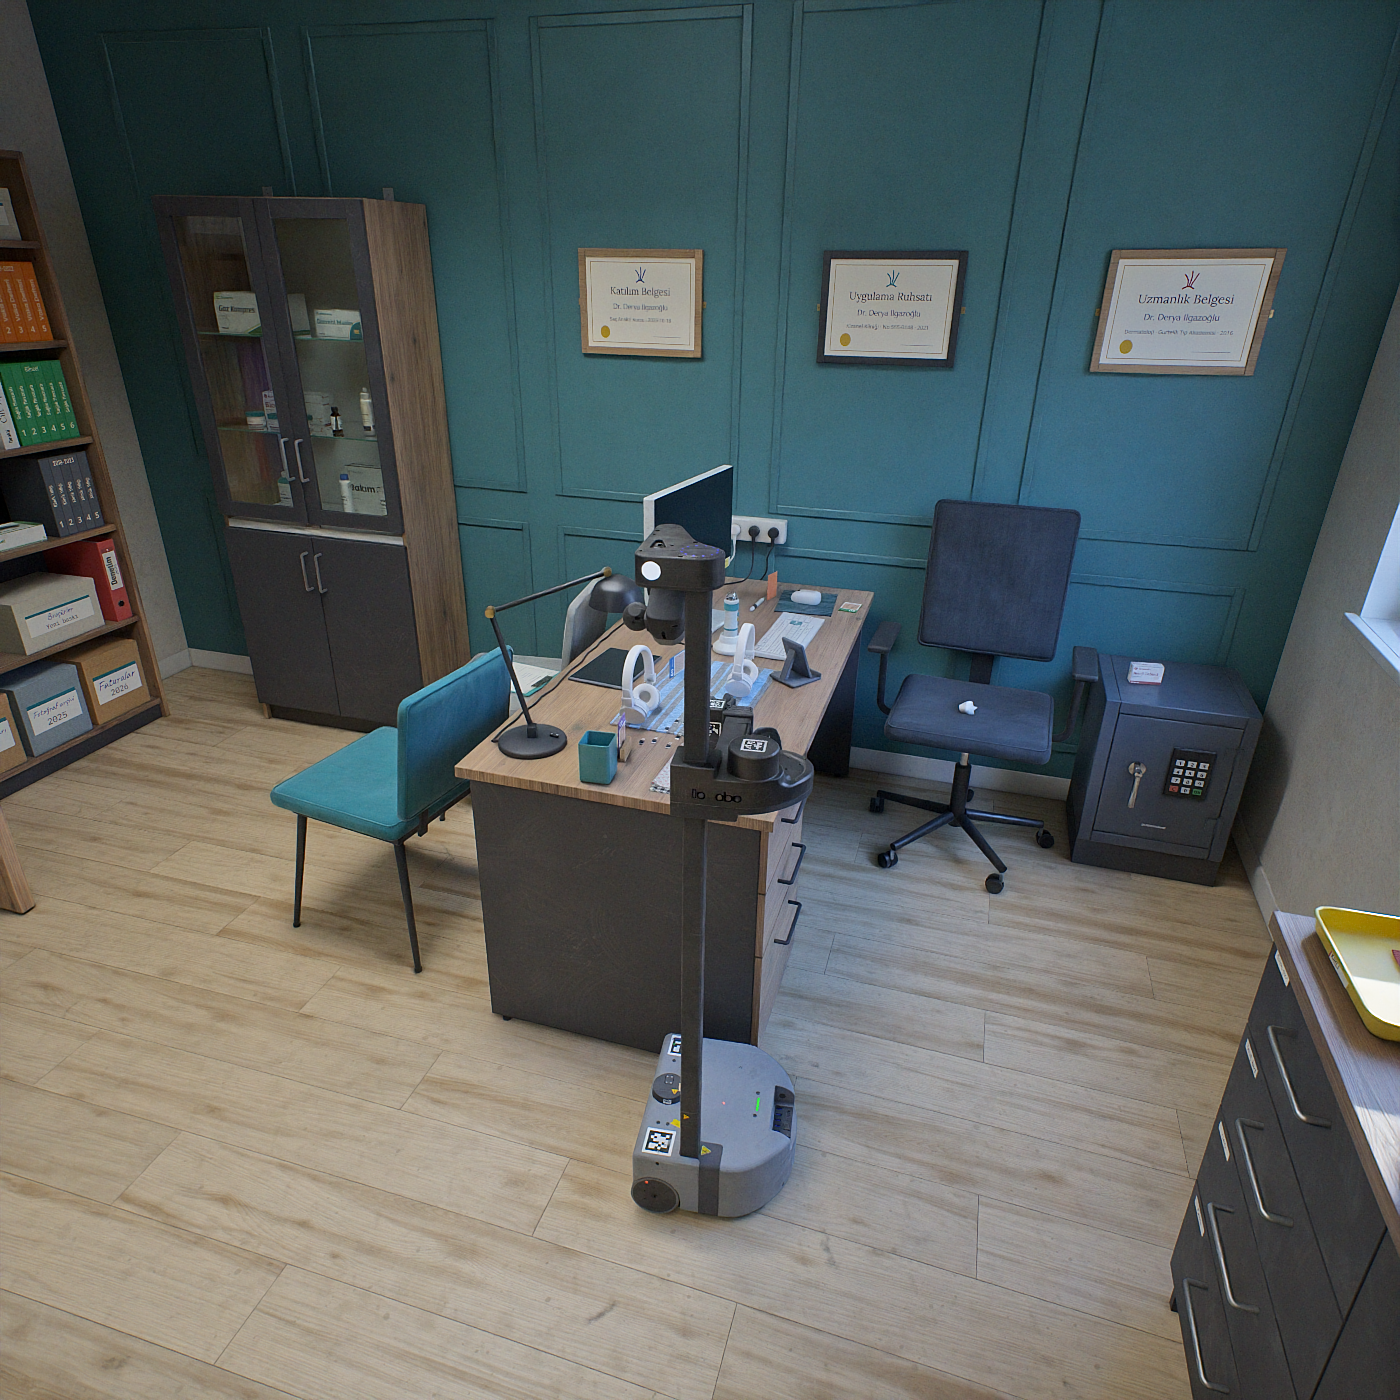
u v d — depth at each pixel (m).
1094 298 2.852
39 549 3.437
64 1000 2.534
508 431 3.591
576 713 2.426
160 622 4.365
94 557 3.688
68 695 3.637
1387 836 2.208
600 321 3.307
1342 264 2.653
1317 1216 1.219
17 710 3.465
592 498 3.597
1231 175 2.646
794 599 3.226
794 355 3.170
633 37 2.945
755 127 2.940
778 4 2.799
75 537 3.563
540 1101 2.237
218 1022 2.461
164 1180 2.051
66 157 3.688
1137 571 3.121
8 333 3.265
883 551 3.344
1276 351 2.774
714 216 3.074
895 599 3.401
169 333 3.858
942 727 2.885
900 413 3.143
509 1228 1.950
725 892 2.091
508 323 3.415
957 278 2.920
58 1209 1.993
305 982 2.595
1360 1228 1.109
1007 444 3.083
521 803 2.164
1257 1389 1.340
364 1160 2.092
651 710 2.427
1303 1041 1.324
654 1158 1.917
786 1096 2.091
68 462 3.515
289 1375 1.704
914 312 2.999
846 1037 2.429
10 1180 2.055
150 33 3.392
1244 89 2.569
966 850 3.207
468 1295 1.828
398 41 3.157
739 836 2.019
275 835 3.246
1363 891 2.288
